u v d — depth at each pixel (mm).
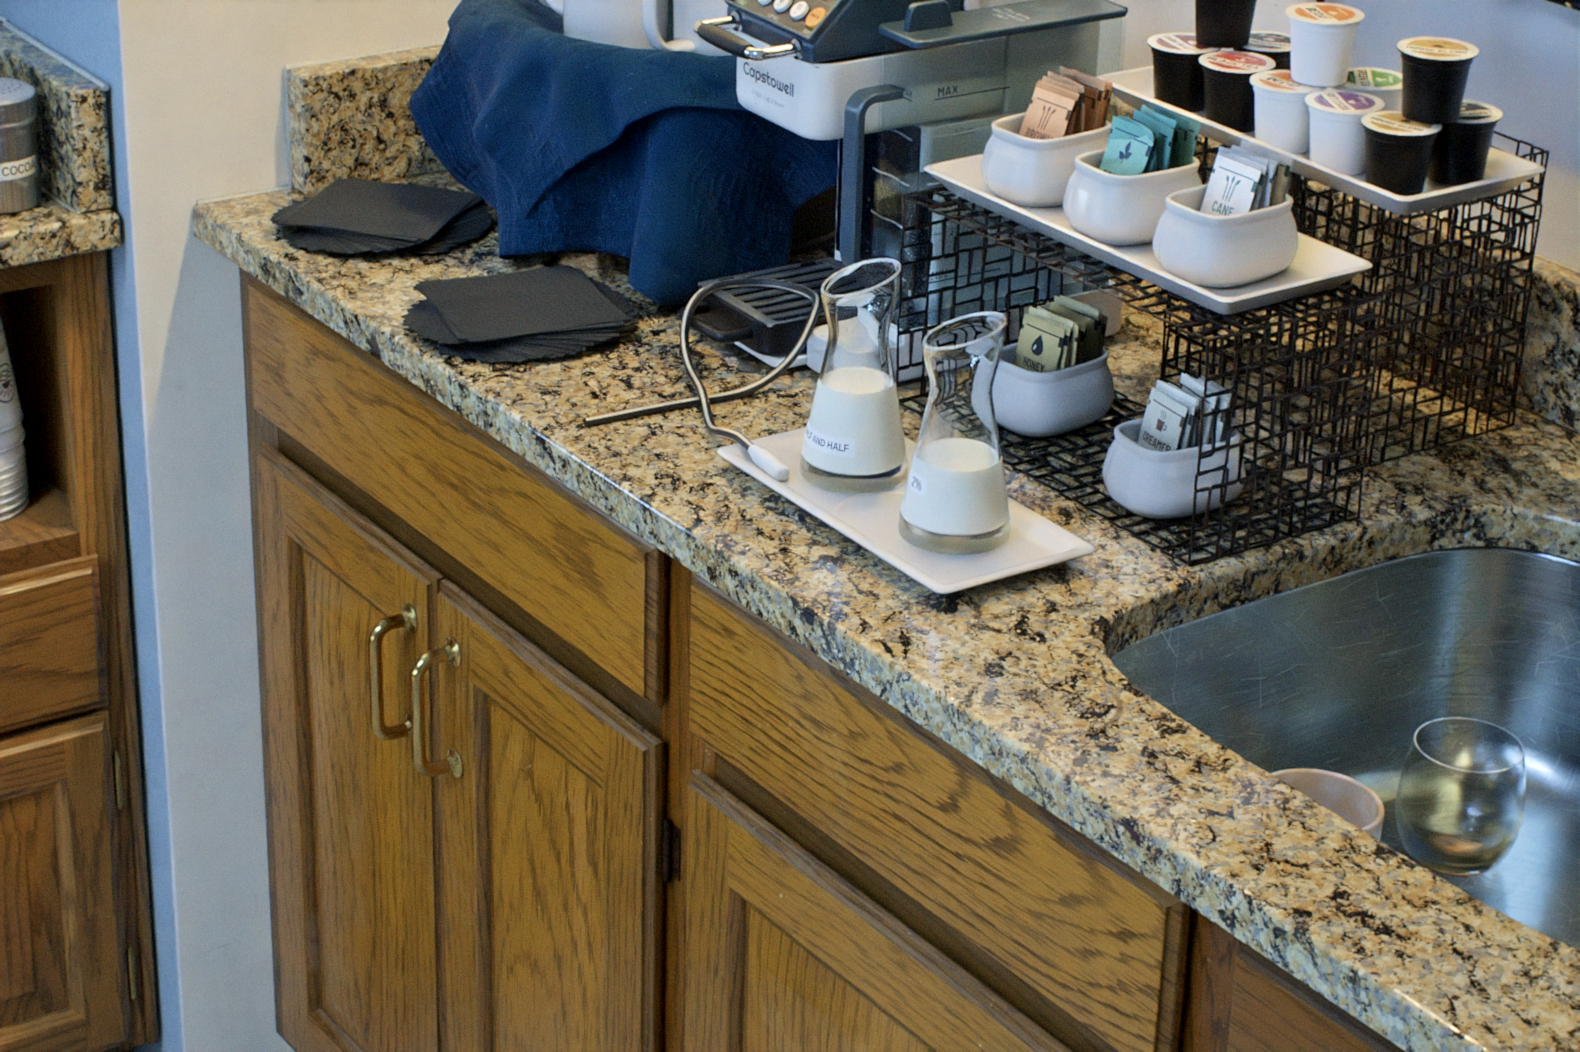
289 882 2810
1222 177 2038
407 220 2541
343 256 2509
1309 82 2112
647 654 2187
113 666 2782
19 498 2743
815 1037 2106
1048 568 2020
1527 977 1599
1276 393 2298
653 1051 2317
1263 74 2134
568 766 2333
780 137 2408
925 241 2226
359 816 2652
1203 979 1772
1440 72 2024
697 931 2207
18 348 2802
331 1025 2816
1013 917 1881
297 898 2802
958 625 1943
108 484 2713
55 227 2561
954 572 1997
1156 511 2072
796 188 2441
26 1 2673
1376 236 2322
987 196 2140
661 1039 2321
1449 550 2139
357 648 2582
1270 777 1780
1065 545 2025
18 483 2737
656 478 2133
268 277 2519
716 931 2184
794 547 2039
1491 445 2221
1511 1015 1567
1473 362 2203
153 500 2693
